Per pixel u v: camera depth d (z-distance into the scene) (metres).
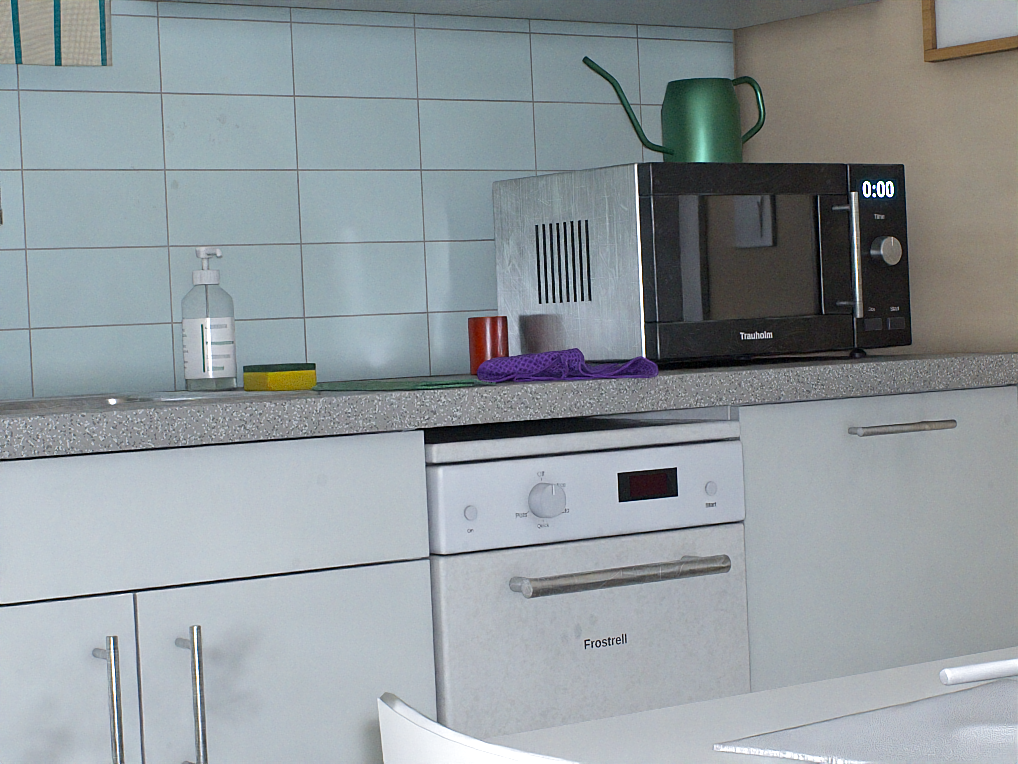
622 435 2.693
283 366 2.768
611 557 2.680
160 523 2.355
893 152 3.312
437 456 2.542
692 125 3.158
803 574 2.871
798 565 2.866
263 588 2.425
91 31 2.848
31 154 2.889
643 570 2.631
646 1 3.209
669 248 2.961
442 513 2.539
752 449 2.823
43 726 2.278
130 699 2.334
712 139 3.157
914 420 2.986
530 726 2.610
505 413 2.559
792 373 2.809
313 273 3.127
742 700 1.413
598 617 2.668
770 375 2.788
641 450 2.704
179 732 2.366
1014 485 3.096
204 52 3.033
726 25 3.513
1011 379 3.036
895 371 2.911
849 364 2.865
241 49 3.065
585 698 2.656
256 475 2.421
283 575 2.442
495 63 3.305
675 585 2.735
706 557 2.694
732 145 3.172
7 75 2.871
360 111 3.173
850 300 3.109
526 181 3.163
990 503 3.068
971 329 3.207
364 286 3.175
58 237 2.910
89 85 2.936
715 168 3.007
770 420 2.841
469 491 2.559
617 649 2.684
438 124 3.248
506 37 3.317
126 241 2.965
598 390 2.635
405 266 3.214
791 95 3.481
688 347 2.978
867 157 3.356
